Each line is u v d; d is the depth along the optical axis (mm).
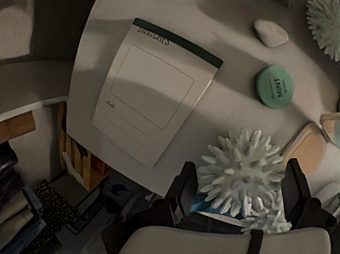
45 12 417
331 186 105
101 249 1467
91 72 178
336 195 104
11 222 193
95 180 936
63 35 642
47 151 907
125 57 150
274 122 131
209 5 116
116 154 202
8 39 287
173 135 159
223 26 120
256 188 86
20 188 275
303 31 90
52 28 533
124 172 208
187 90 142
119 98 166
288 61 109
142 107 161
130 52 147
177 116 152
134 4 136
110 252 59
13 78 288
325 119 88
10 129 248
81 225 1106
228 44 125
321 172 119
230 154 104
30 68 420
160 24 137
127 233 73
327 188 110
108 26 153
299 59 103
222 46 127
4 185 205
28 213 296
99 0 144
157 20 136
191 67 135
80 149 727
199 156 166
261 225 105
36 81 349
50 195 762
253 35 114
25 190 466
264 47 114
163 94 150
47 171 949
